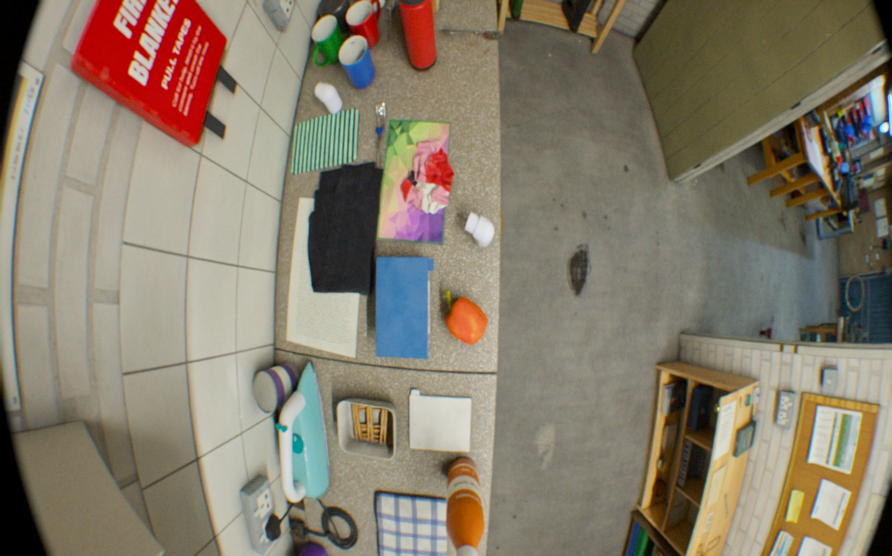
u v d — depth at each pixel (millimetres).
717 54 872
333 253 604
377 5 626
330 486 594
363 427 594
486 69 669
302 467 524
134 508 123
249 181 499
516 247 1556
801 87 362
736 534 625
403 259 567
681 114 1329
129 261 191
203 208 361
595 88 1635
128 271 189
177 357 291
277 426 463
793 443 429
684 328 1526
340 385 614
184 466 264
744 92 759
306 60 680
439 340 623
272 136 569
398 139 651
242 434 454
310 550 540
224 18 315
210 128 336
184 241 316
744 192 1610
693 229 1575
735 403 749
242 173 471
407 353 554
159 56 172
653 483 1375
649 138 1617
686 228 1575
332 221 609
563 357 1516
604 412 1492
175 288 295
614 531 1425
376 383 615
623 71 1653
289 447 473
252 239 527
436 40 675
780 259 1572
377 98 662
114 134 136
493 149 653
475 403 613
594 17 1562
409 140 651
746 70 698
